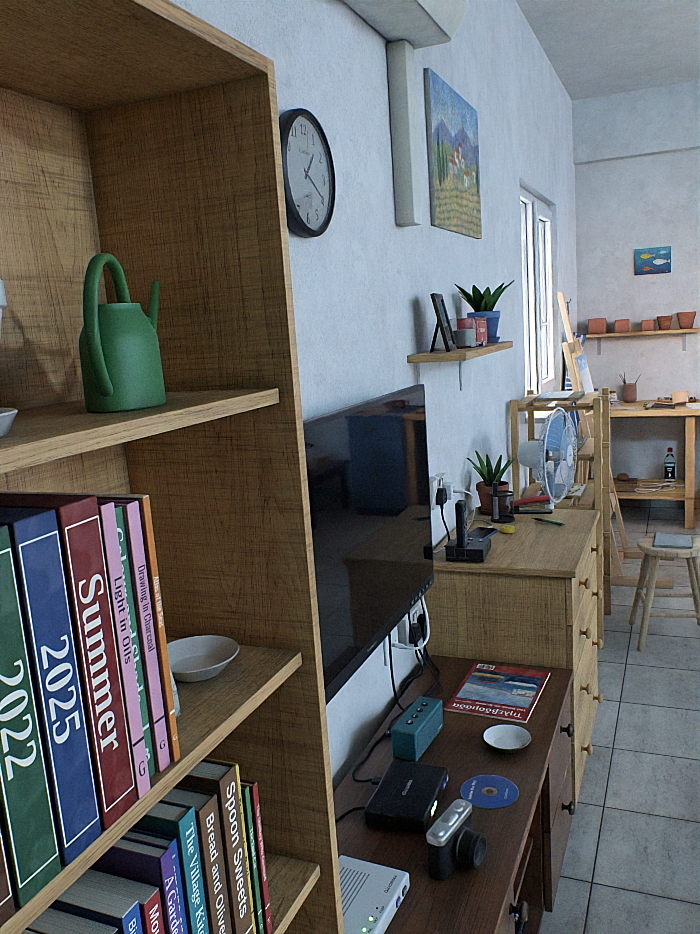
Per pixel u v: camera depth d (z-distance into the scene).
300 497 0.966
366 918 1.260
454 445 2.664
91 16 0.686
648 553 3.404
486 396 3.095
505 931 1.374
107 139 0.972
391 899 1.298
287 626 1.011
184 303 0.975
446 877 1.383
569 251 5.335
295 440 0.953
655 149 5.252
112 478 1.033
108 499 0.732
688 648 3.420
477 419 2.962
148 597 0.731
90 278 0.739
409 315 2.214
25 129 0.890
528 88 3.885
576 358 4.160
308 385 1.618
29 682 0.586
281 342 0.934
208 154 0.923
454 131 2.562
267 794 1.078
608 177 5.487
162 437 1.028
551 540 2.410
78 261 0.971
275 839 1.088
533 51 4.008
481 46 2.976
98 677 0.656
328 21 1.694
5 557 0.565
